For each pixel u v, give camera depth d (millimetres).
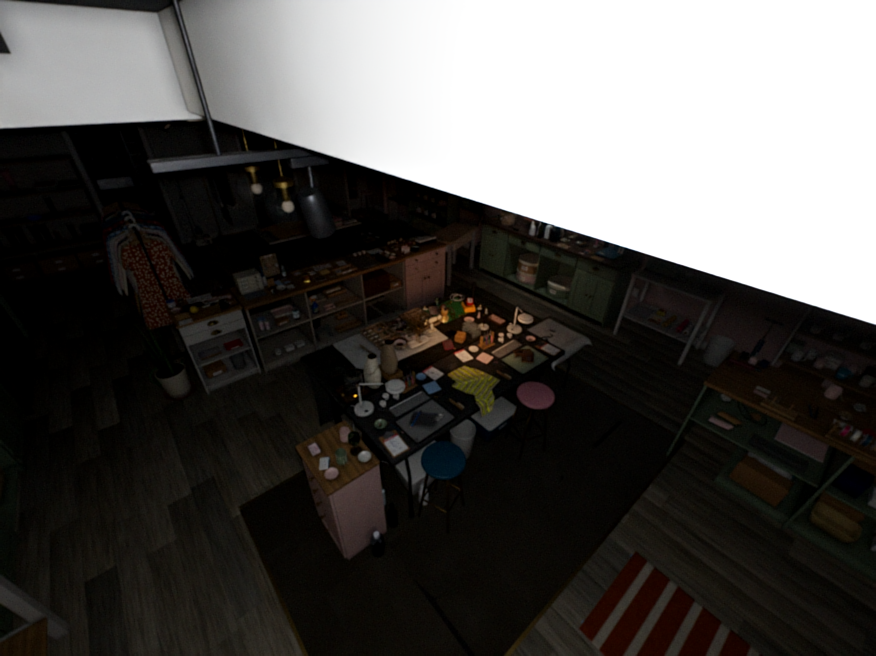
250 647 2301
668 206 248
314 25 480
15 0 868
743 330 4459
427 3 336
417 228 8160
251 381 4272
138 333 5020
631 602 2517
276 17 544
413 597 2531
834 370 3847
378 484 2529
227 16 673
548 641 2343
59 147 5929
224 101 850
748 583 2626
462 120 353
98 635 2340
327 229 935
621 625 2412
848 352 3818
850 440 2486
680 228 247
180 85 1095
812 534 2807
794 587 2609
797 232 205
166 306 3848
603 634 2369
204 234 7599
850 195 186
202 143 7059
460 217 7436
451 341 3391
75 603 2479
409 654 2283
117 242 3912
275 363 4437
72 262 6362
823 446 2947
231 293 4143
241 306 3866
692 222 241
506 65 300
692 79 216
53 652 2269
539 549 2797
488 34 302
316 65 509
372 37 406
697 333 4607
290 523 2935
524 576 2645
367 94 448
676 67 219
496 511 3036
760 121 201
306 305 4339
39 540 2806
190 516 2971
